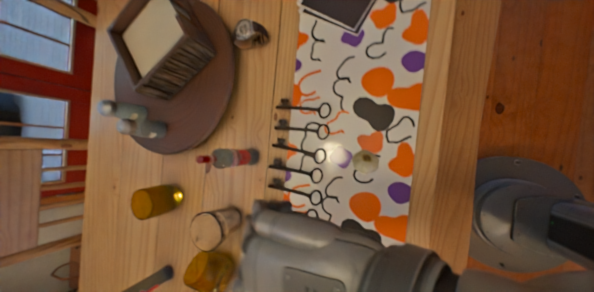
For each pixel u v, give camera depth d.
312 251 0.115
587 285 0.068
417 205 0.352
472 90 0.579
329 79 0.399
